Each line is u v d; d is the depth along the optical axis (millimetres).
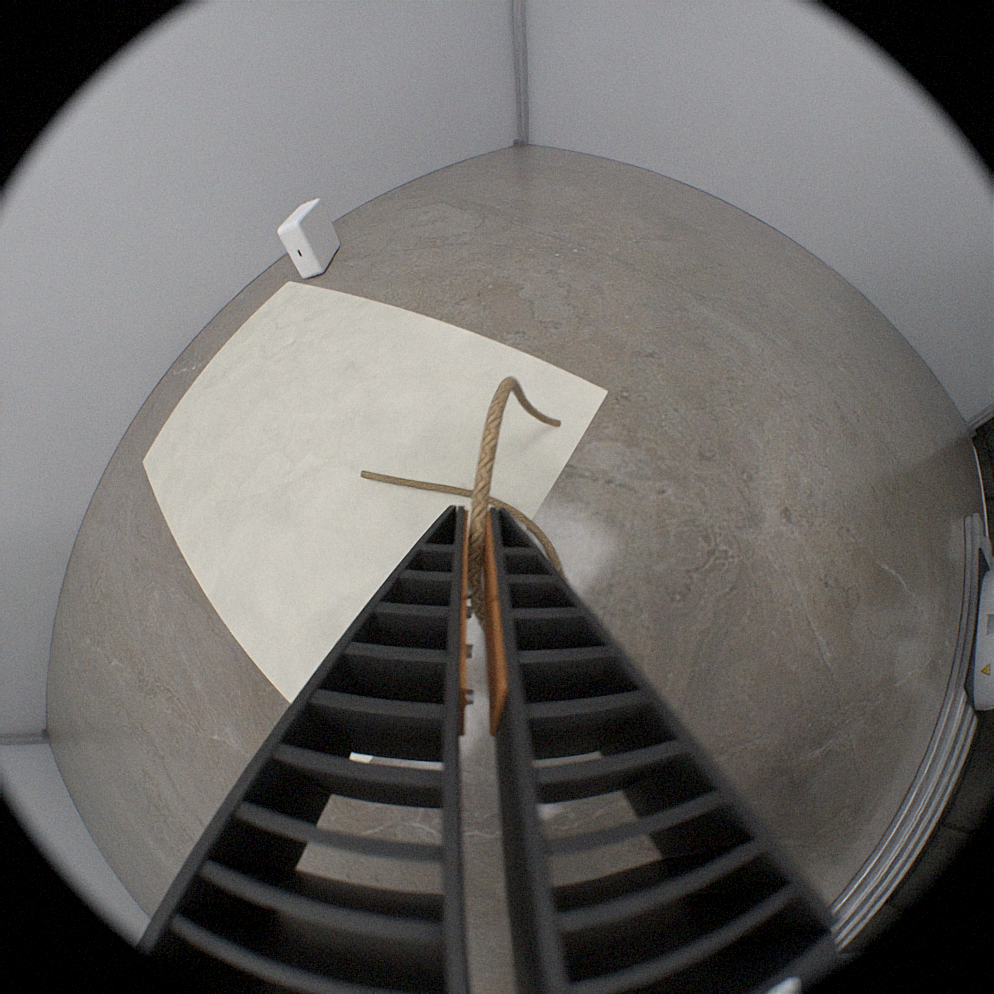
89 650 150
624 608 165
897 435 189
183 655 160
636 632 160
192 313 271
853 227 209
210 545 190
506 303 248
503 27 173
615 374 217
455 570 65
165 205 137
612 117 336
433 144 366
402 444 206
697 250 284
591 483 191
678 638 157
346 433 213
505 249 282
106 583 181
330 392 227
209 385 252
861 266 251
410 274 275
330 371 235
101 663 147
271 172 222
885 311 265
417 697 51
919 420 194
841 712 117
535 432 204
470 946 74
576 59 230
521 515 181
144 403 267
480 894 100
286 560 184
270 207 263
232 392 242
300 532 190
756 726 130
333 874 101
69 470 175
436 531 79
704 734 134
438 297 257
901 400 205
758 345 227
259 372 246
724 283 260
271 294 298
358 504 194
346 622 170
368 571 180
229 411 234
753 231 325
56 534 165
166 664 156
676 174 386
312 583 178
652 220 311
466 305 250
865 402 204
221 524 195
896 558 148
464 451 202
